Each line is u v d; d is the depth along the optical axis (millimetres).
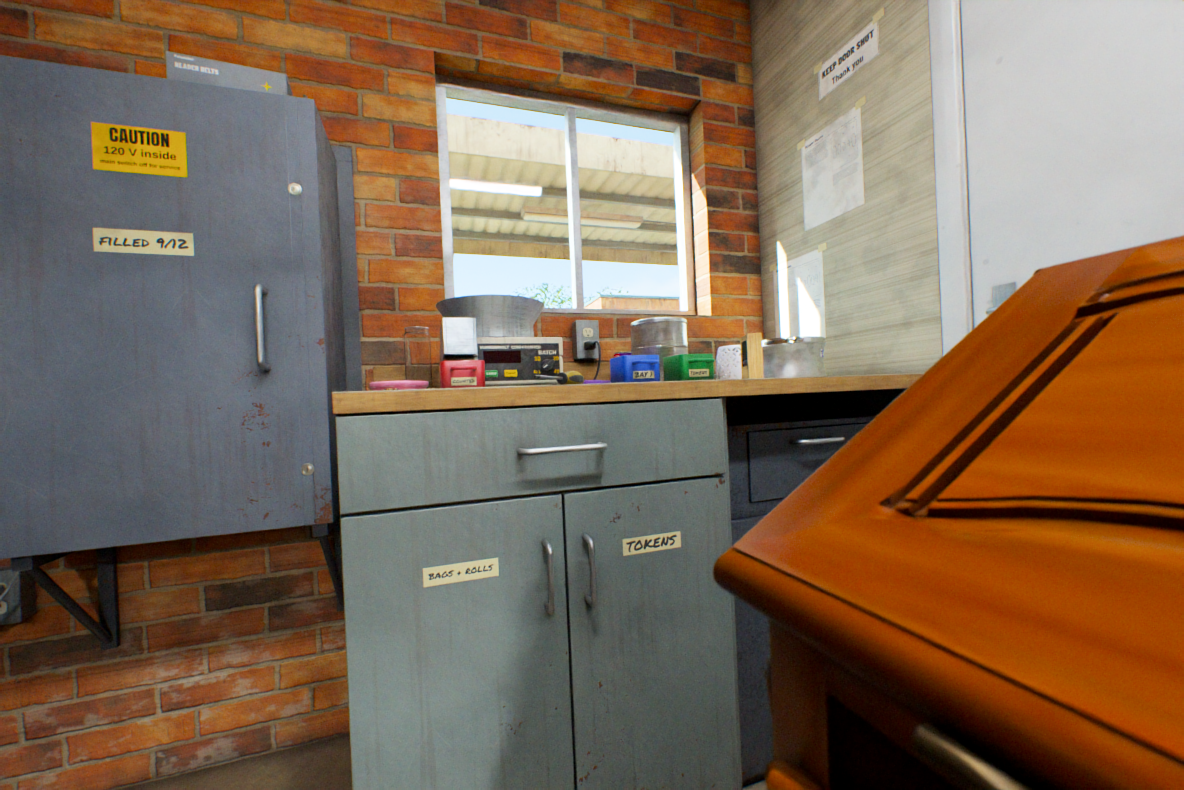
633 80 1551
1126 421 214
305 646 1236
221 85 1014
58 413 877
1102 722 130
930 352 1144
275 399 987
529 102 1550
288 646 1224
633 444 862
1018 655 155
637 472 864
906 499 251
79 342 888
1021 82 964
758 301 1697
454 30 1373
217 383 956
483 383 957
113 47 1124
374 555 724
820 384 996
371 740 719
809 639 223
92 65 1111
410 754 737
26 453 863
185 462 938
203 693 1166
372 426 725
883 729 198
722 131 1657
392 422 734
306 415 1005
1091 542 175
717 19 1656
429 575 748
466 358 1037
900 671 178
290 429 995
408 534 739
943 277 1109
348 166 1275
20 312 862
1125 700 131
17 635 1058
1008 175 992
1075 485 201
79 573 1093
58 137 882
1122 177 832
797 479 1088
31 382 866
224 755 1178
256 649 1202
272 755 1198
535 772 798
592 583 793
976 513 221
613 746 843
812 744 237
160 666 1139
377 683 723
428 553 748
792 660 248
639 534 864
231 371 963
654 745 868
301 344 1004
